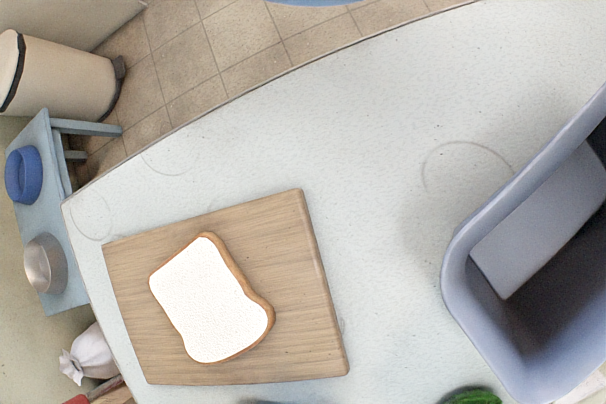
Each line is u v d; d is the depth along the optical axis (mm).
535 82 266
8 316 867
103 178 402
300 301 327
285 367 336
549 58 259
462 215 297
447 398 309
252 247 335
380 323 324
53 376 938
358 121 316
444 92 293
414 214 309
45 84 934
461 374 304
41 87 925
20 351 857
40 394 852
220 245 334
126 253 379
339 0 55
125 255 380
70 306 922
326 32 1052
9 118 1084
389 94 307
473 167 291
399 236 314
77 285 902
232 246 341
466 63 284
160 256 366
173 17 1198
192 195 367
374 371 329
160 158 375
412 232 311
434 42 290
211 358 344
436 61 292
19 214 974
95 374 924
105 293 416
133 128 1275
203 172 362
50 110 1035
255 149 344
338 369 322
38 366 899
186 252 341
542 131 269
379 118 311
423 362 315
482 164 289
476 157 290
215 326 339
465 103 288
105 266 412
